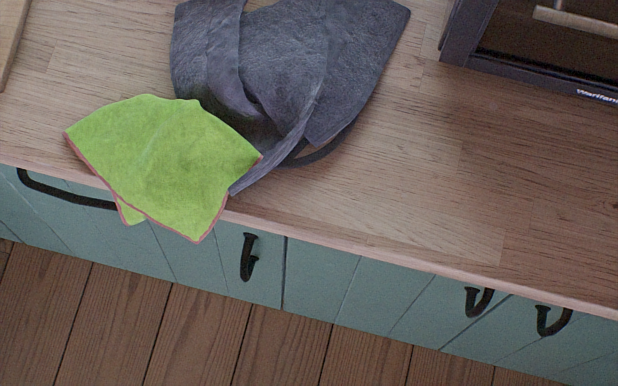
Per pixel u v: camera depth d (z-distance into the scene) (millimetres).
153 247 1476
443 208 1006
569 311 1083
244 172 982
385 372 1856
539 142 1032
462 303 1307
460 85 1047
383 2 1068
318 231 993
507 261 992
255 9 1064
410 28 1065
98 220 1389
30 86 1026
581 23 804
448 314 1398
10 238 1726
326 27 1028
